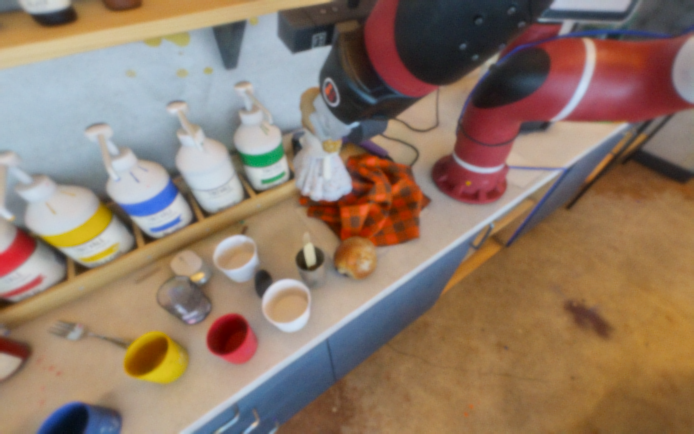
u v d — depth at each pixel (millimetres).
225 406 491
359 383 1277
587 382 1266
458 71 198
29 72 491
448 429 1166
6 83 484
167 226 629
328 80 239
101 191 682
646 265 1636
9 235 499
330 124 316
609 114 484
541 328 1419
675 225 1817
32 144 555
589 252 1698
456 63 189
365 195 752
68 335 548
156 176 570
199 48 610
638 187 2040
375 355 1351
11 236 502
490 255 1559
